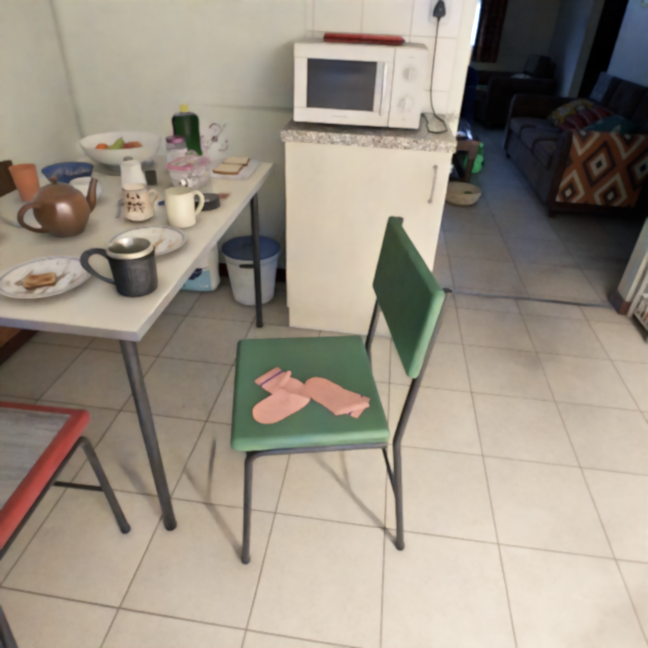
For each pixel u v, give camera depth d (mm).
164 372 1969
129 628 1161
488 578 1299
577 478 1592
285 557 1329
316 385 1219
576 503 1509
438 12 1854
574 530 1429
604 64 6607
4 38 1822
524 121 4564
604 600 1257
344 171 1785
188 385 1908
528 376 2033
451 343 2214
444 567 1321
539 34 6517
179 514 1428
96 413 1761
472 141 3796
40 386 1870
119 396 1841
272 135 2239
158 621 1178
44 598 1211
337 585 1270
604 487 1564
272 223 2480
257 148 2281
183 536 1370
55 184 1223
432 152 1708
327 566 1312
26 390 1848
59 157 2214
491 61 6573
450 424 1781
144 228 1291
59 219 1212
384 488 1534
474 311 2457
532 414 1841
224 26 2020
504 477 1586
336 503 1481
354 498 1498
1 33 1806
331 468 1593
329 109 1742
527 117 4702
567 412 1856
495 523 1441
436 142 1661
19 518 902
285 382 1215
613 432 1774
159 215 1415
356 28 1955
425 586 1275
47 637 1136
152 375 1951
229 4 1974
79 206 1237
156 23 2046
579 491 1548
